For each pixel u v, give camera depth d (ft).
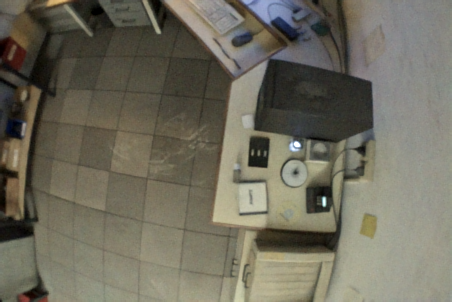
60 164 6.134
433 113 1.742
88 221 5.937
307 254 3.285
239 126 3.772
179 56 6.535
